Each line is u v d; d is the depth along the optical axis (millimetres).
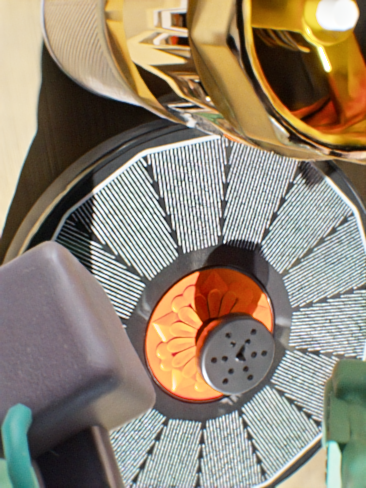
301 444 358
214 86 195
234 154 310
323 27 200
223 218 315
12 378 116
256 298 330
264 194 320
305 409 354
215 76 193
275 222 325
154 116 332
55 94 314
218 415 336
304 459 360
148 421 323
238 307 327
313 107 239
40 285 119
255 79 180
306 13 197
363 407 250
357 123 209
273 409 346
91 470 125
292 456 357
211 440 337
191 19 189
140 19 212
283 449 354
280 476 357
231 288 323
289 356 343
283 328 338
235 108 196
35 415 114
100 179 291
